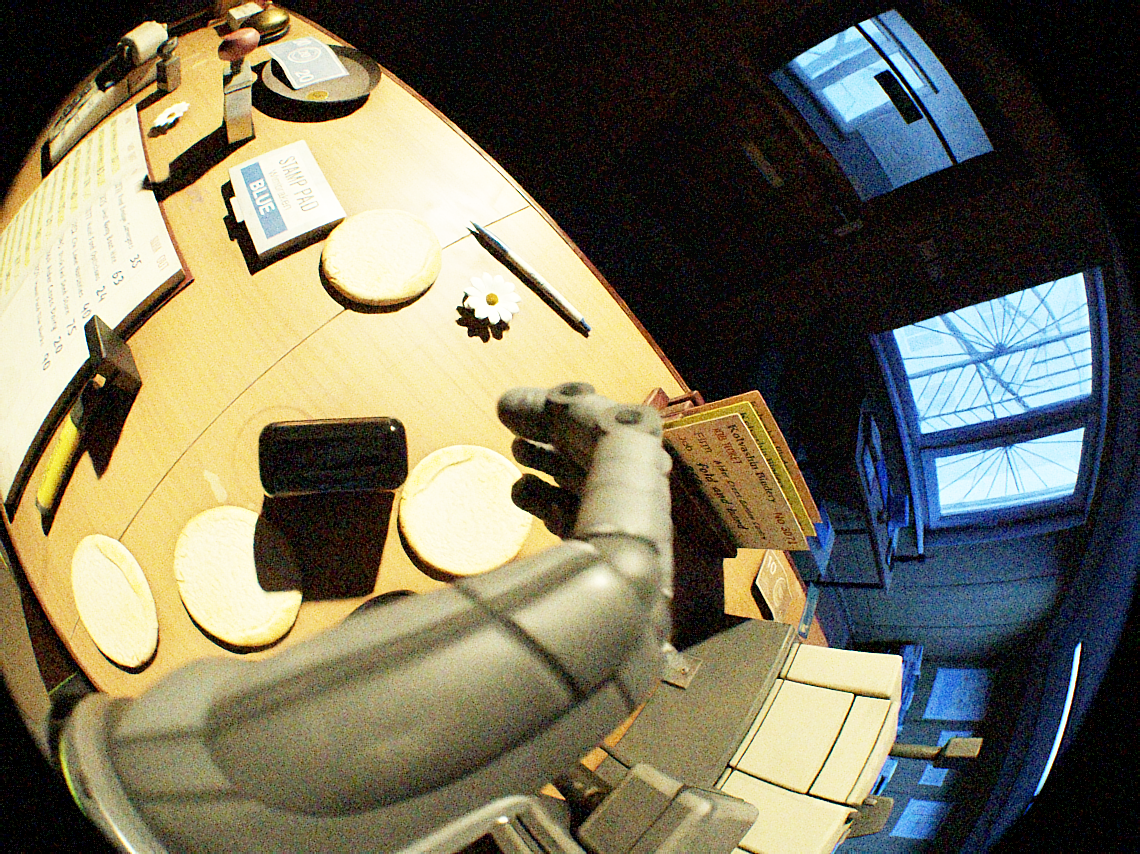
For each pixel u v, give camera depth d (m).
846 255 1.128
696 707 0.253
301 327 0.205
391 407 0.230
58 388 0.082
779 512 0.252
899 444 1.483
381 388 0.228
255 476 0.180
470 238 0.276
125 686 0.087
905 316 1.096
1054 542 0.674
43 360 0.068
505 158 1.486
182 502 0.150
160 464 0.144
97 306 0.103
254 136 0.177
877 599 2.290
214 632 0.140
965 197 0.544
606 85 1.178
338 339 0.217
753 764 0.181
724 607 0.361
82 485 0.102
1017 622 1.046
